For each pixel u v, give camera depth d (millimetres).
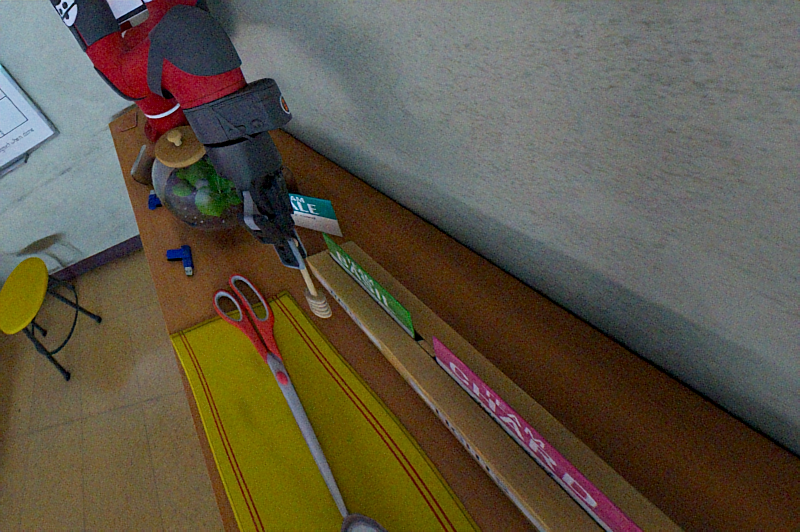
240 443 290
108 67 414
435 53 218
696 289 164
